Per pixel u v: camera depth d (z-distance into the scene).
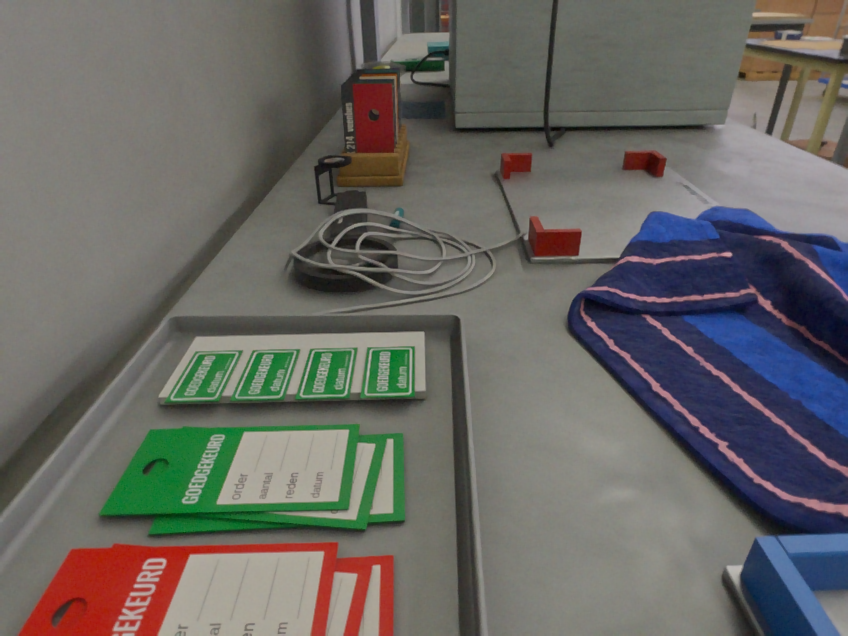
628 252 0.426
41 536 0.237
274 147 0.780
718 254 0.418
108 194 0.389
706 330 0.367
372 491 0.251
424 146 0.834
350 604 0.205
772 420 0.290
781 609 0.189
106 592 0.209
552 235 0.462
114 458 0.277
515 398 0.316
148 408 0.310
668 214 0.460
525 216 0.555
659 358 0.341
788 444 0.275
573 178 0.663
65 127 0.344
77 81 0.356
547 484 0.261
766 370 0.328
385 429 0.291
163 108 0.467
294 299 0.423
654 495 0.254
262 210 0.599
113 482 0.263
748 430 0.284
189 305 0.418
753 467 0.261
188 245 0.512
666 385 0.317
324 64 1.124
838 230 0.522
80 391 0.357
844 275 0.380
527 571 0.222
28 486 0.242
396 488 0.253
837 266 0.385
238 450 0.273
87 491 0.258
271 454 0.270
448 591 0.212
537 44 0.838
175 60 0.488
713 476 0.263
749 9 0.808
